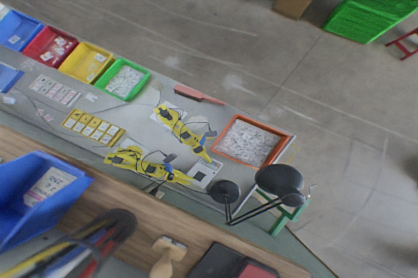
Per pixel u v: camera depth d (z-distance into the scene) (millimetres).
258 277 249
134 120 761
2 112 708
